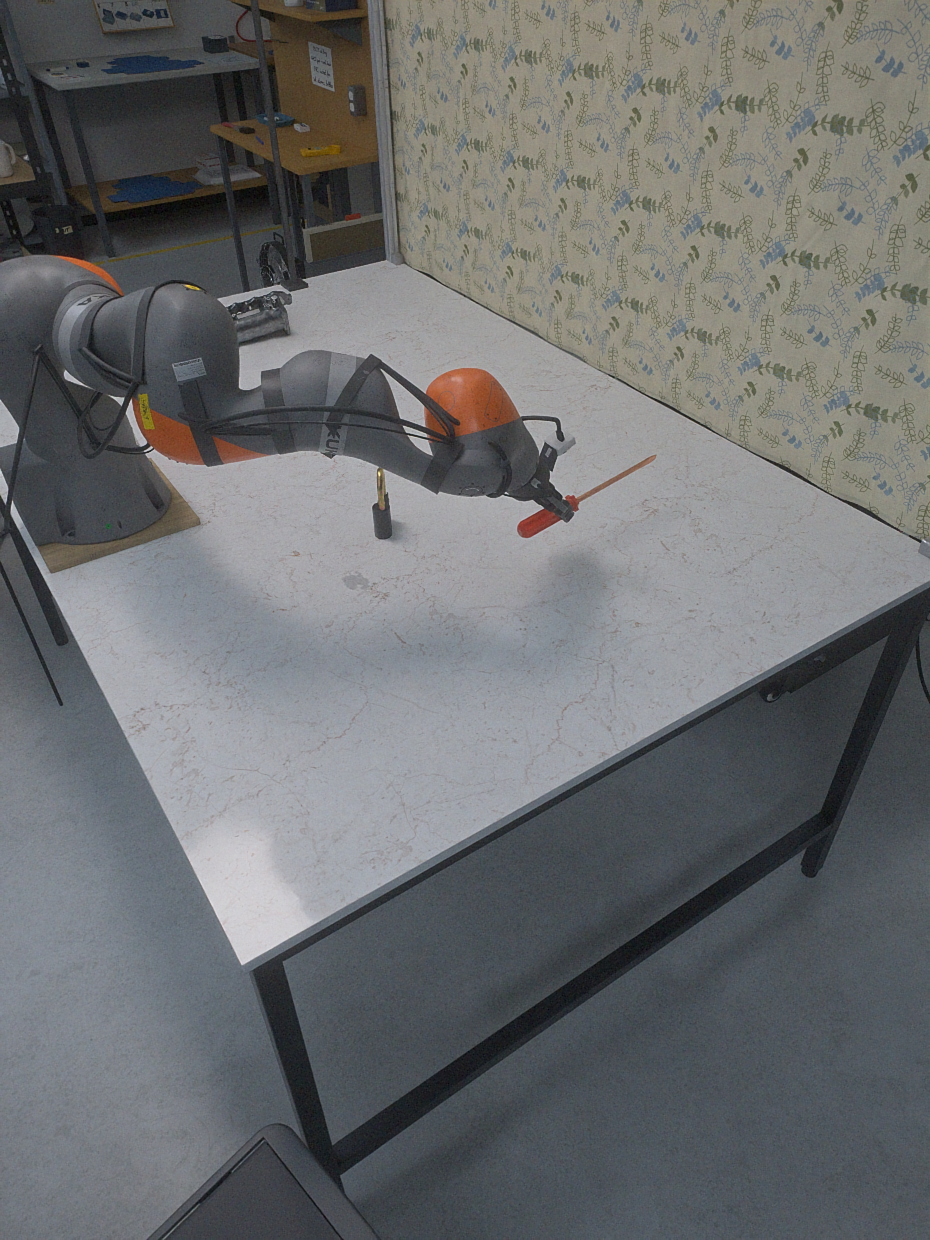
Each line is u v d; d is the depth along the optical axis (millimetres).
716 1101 1739
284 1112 1735
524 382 2087
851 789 1908
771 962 1951
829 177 1479
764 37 1491
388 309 2436
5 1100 1764
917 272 1416
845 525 1622
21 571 3071
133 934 2025
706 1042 1823
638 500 1697
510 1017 1866
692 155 1688
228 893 1062
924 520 1562
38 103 5465
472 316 2391
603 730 1250
